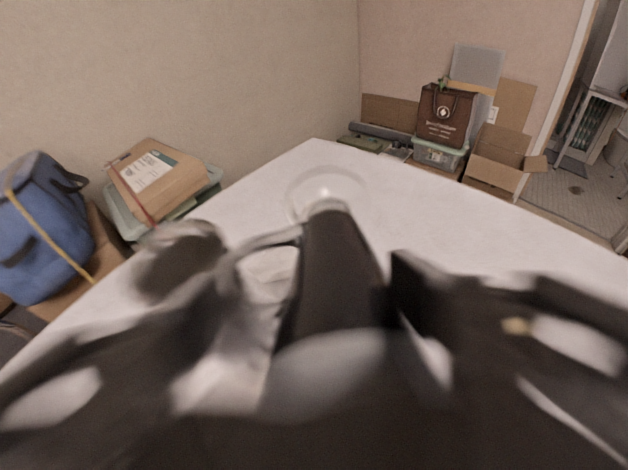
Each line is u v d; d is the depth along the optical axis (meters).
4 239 0.322
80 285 0.558
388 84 1.814
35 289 0.397
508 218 0.444
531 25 0.916
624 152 1.813
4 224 0.318
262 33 1.123
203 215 0.545
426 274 0.066
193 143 1.166
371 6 1.434
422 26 1.334
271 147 1.599
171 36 0.813
